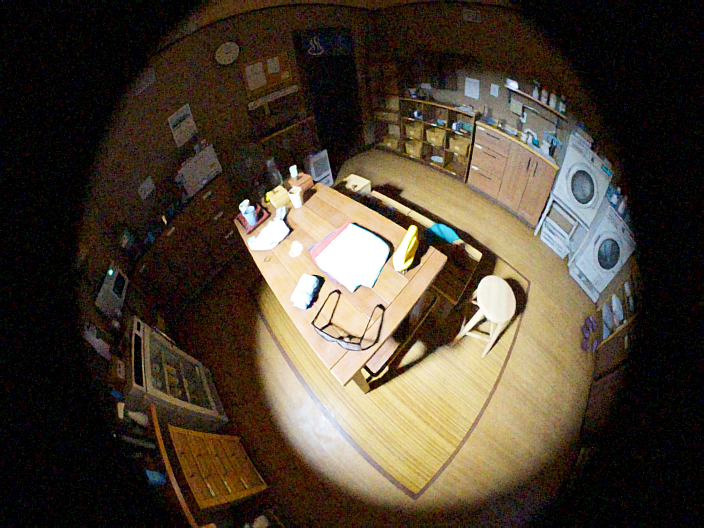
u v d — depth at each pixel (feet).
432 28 3.623
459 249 3.356
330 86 8.798
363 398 3.392
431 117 6.910
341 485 2.340
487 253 4.936
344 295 1.965
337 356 1.620
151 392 1.244
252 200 6.751
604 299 2.280
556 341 2.932
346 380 1.491
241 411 3.263
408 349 3.848
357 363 1.566
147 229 3.483
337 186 4.408
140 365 1.287
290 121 6.081
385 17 4.223
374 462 2.602
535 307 3.674
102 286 1.069
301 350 4.100
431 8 2.739
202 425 2.348
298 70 4.845
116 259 2.142
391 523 1.668
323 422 3.166
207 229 4.662
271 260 2.383
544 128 3.282
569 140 2.081
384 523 1.689
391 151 9.226
